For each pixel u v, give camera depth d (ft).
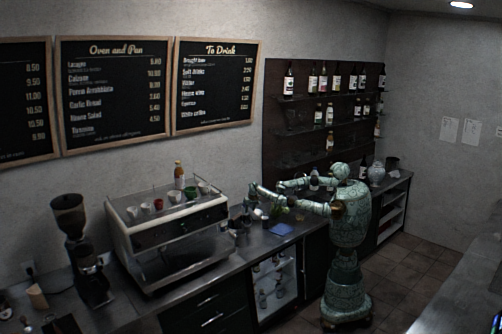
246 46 7.435
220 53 6.849
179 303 5.130
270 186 9.421
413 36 12.931
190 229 5.524
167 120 6.107
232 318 6.436
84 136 4.530
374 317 9.206
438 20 12.345
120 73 4.904
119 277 4.938
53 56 3.791
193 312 5.443
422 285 11.031
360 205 7.524
